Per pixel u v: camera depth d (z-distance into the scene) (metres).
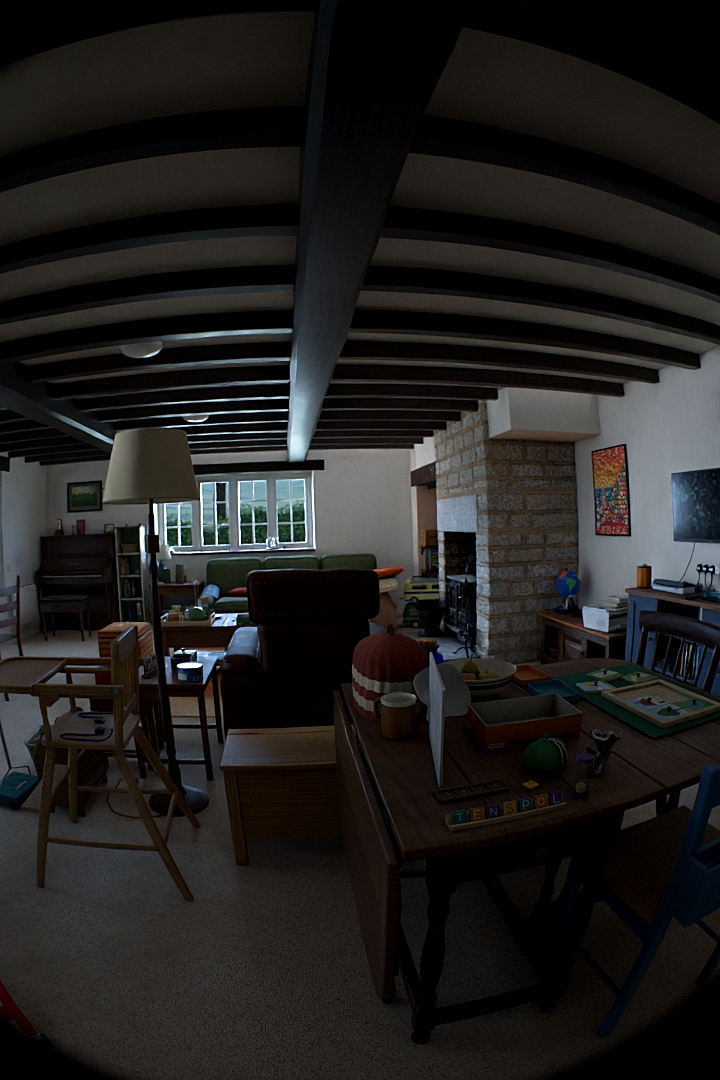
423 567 6.760
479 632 4.543
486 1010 0.798
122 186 1.195
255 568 6.582
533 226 1.496
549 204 1.344
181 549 7.019
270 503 7.087
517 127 0.974
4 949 0.962
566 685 1.386
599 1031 0.676
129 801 2.135
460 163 1.182
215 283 1.860
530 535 4.356
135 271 1.782
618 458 3.656
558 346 2.547
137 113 0.877
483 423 4.289
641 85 0.670
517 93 0.832
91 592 6.356
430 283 1.930
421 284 1.927
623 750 0.953
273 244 1.700
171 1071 0.658
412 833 0.759
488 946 1.161
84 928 1.188
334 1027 0.877
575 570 4.400
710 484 2.514
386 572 6.064
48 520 6.565
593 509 4.119
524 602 4.360
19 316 1.800
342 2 0.450
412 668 1.291
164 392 3.681
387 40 0.545
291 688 2.552
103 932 1.190
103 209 1.298
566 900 1.010
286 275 1.880
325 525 6.898
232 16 0.595
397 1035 0.834
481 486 4.410
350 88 0.687
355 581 2.411
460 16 0.470
